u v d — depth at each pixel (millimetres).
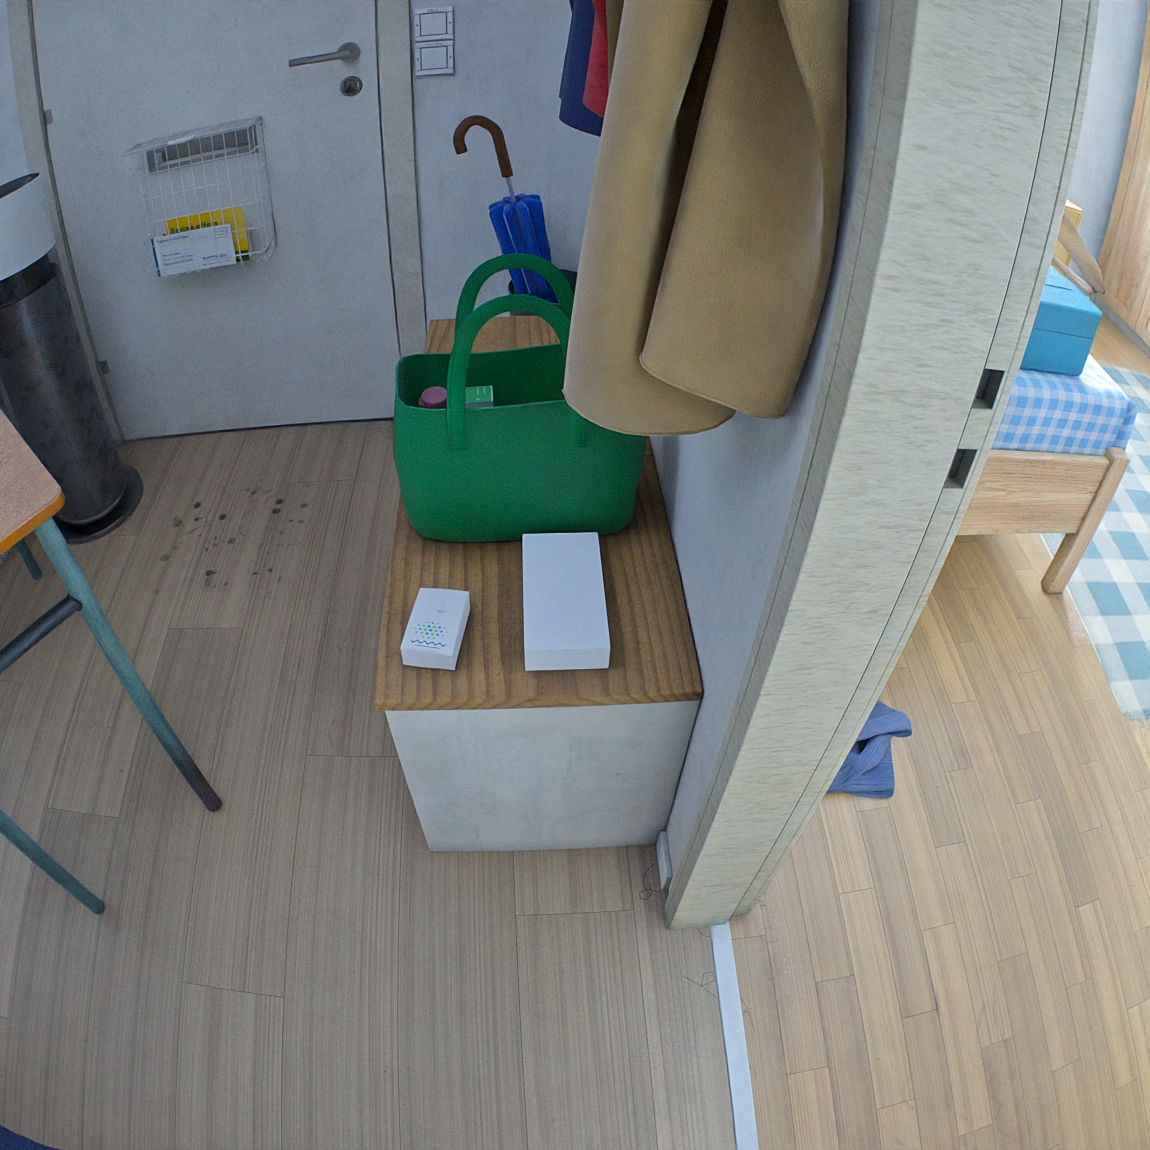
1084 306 1273
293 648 1564
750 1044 1019
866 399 470
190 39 1276
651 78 428
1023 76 305
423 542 1129
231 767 1355
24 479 781
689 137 518
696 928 1172
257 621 1612
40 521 749
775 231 503
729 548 829
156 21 1217
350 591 1681
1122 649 1571
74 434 1612
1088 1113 814
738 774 795
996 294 413
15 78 1194
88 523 1792
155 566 1719
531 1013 1064
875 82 354
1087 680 1515
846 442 495
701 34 417
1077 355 1335
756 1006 1067
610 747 1045
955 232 384
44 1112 784
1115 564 1785
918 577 617
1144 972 995
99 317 1771
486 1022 1050
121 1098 851
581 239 1787
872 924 1159
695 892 1045
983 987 1045
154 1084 887
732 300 541
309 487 1925
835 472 513
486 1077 981
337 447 2042
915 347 442
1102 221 2911
